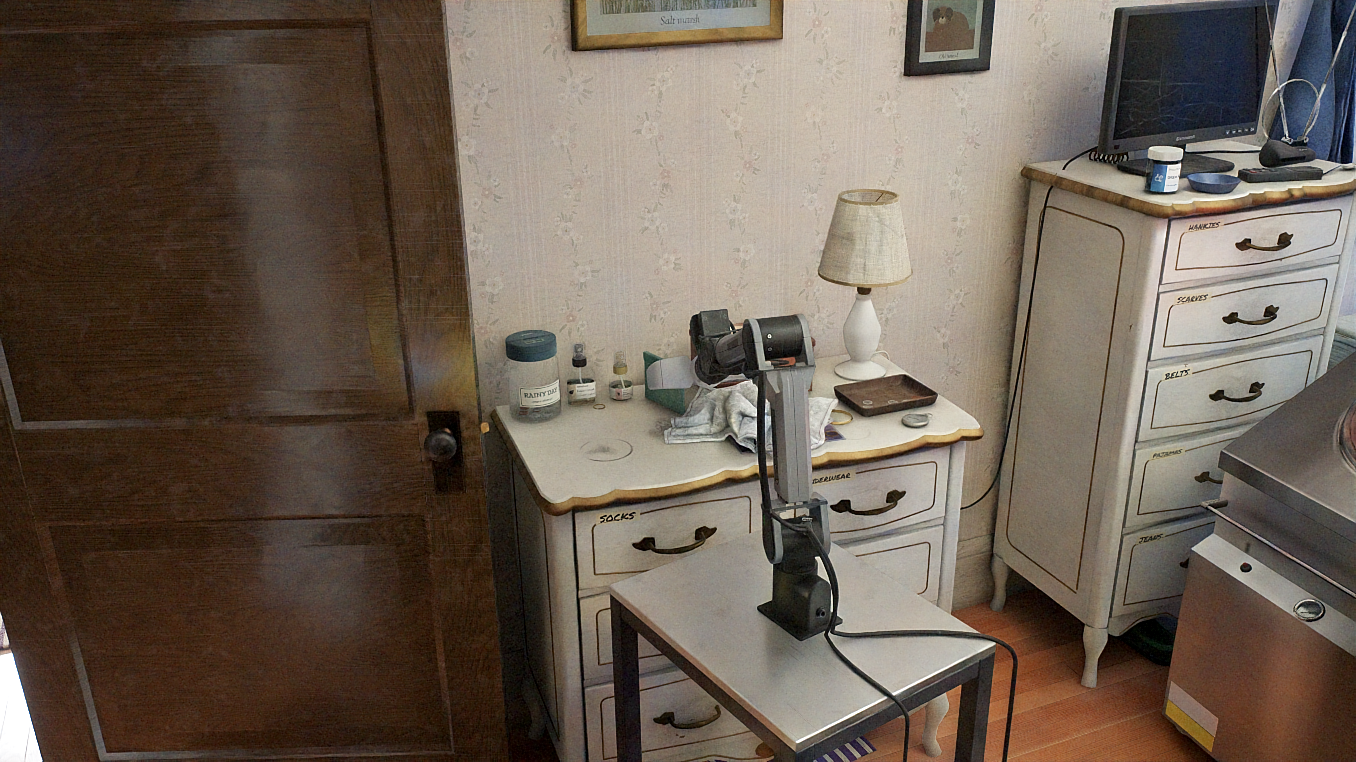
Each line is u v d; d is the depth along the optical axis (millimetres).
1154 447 2472
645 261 2315
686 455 2052
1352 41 2642
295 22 1651
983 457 2855
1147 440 2464
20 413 1881
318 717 2116
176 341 1832
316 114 1702
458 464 1920
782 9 2216
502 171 2139
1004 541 2887
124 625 2031
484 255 2182
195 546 1975
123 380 1855
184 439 1894
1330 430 2181
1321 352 2579
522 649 2525
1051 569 2732
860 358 2366
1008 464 2821
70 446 1894
